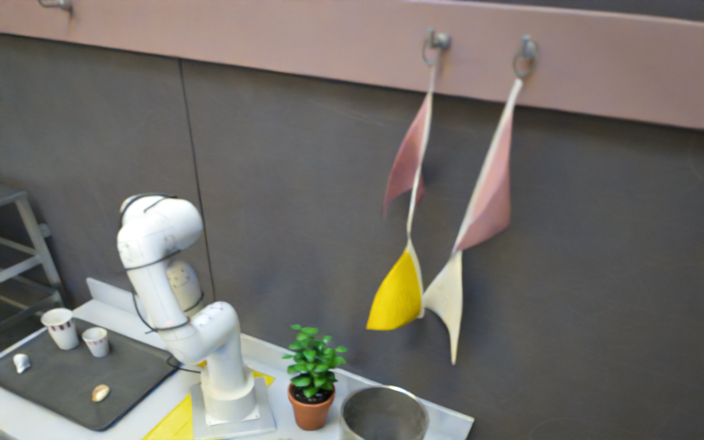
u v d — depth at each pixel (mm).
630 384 836
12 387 1190
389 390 974
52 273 1460
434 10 627
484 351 940
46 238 1439
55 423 1112
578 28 571
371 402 1000
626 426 891
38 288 1661
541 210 730
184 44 823
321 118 805
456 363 991
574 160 669
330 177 865
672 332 749
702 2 518
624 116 601
